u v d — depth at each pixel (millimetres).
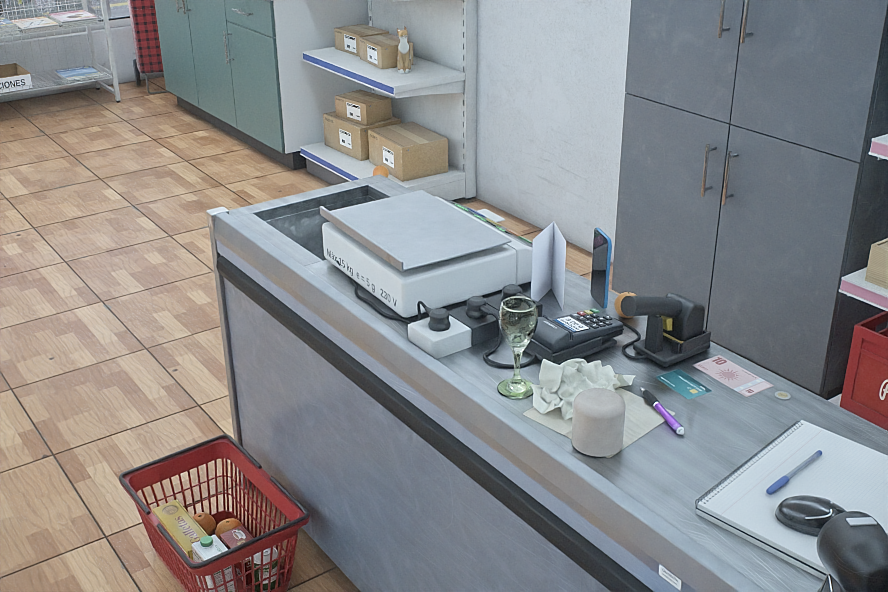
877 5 2607
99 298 3913
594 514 1509
